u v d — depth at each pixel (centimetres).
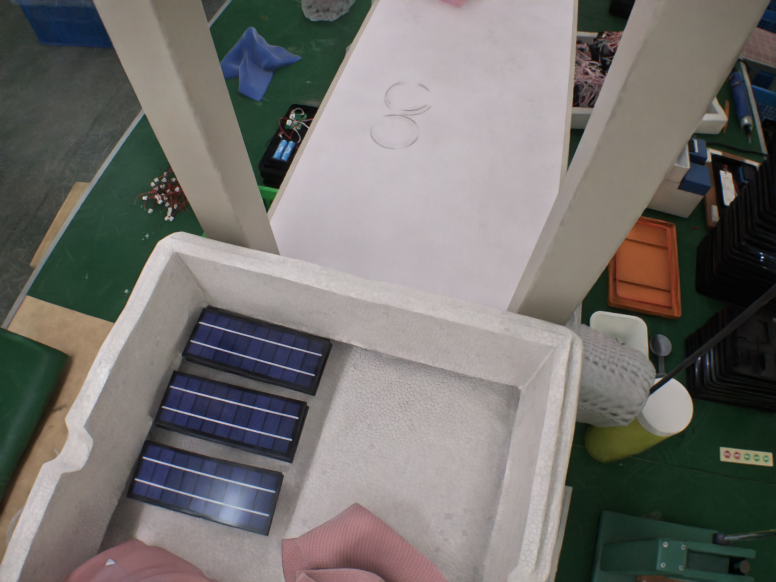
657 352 86.2
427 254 54.2
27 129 219.5
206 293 42.0
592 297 91.8
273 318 42.1
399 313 35.1
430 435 39.9
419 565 31.2
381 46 71.3
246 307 41.9
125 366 33.7
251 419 37.3
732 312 75.3
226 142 33.6
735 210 81.9
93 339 87.7
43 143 214.5
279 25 131.5
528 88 67.1
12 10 274.5
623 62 20.9
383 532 32.8
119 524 36.2
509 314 34.8
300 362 39.2
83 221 100.1
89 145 212.8
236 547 35.7
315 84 119.3
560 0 78.4
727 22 16.4
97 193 103.7
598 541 70.5
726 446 78.0
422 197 57.8
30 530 26.8
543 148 61.7
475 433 40.0
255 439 36.6
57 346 86.9
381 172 59.6
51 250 96.6
